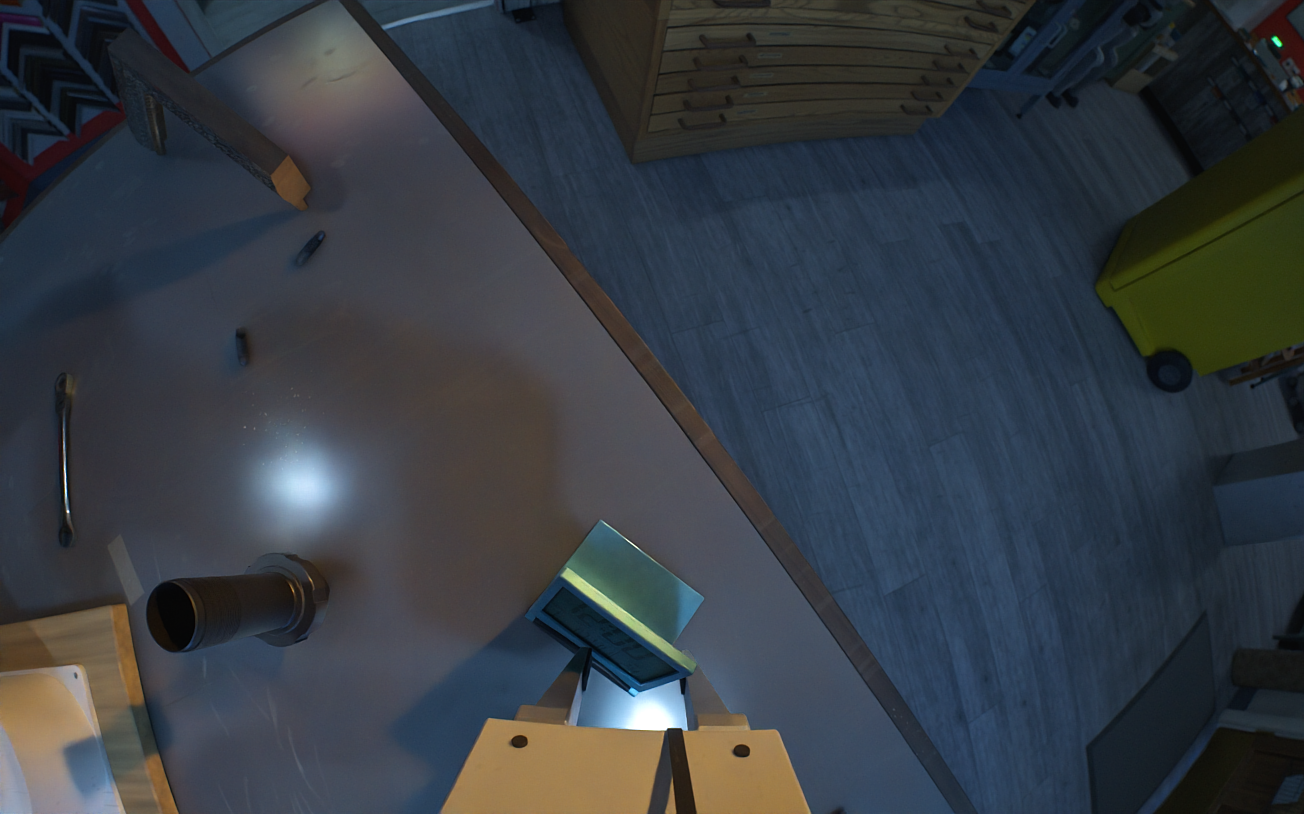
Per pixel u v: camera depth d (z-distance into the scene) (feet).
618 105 4.247
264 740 0.818
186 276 1.002
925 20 3.166
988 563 4.044
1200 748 3.866
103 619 0.762
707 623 0.972
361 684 0.874
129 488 0.883
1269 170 2.457
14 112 2.560
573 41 4.806
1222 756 3.430
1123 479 4.461
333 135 1.124
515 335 1.055
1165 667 4.027
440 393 1.012
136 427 0.913
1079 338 4.781
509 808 0.422
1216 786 3.128
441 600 0.928
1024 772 3.645
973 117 5.402
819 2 2.891
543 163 4.403
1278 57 3.607
